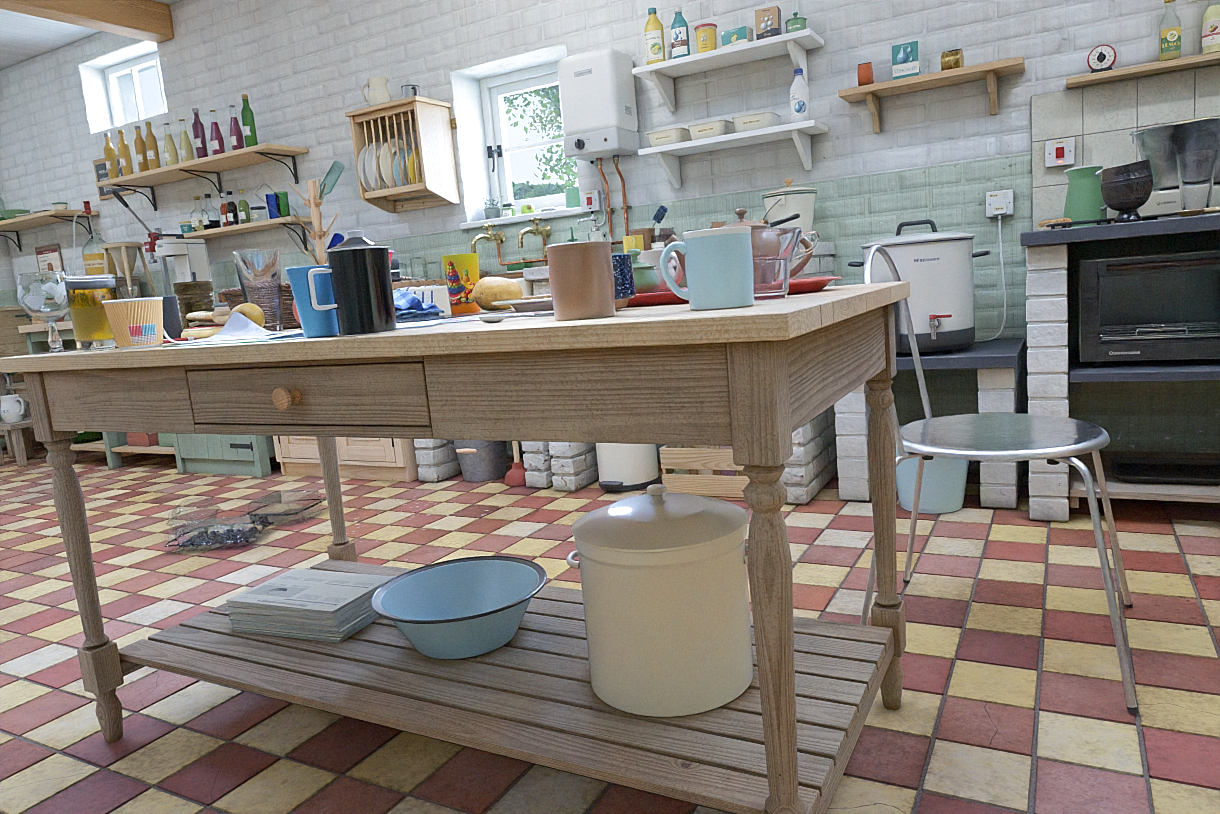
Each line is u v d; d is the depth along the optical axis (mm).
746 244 961
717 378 879
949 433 1725
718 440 891
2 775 1553
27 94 5504
